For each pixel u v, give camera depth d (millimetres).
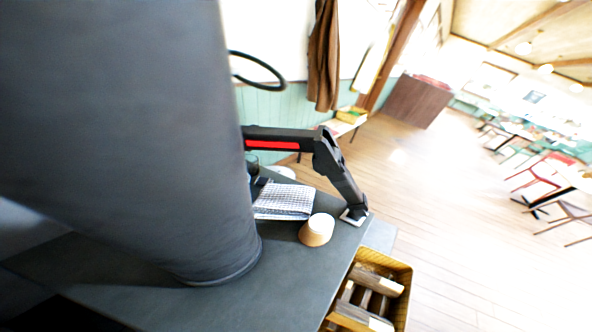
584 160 7371
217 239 241
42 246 370
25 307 613
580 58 4201
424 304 1088
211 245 243
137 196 128
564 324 1272
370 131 3027
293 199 589
